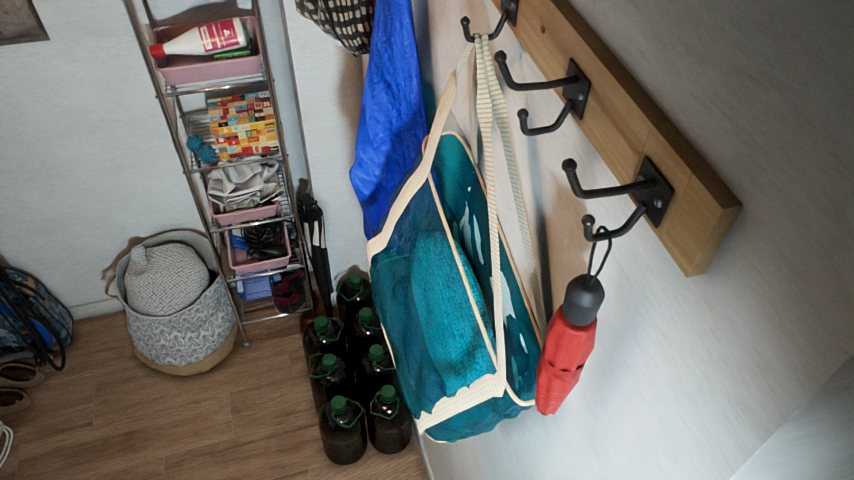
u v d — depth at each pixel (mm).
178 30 1878
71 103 2056
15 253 2430
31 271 2516
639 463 705
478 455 1491
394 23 1135
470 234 1181
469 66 996
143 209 2447
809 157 399
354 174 1385
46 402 2514
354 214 2481
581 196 511
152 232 2544
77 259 2537
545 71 697
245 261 2444
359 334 2424
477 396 957
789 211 423
